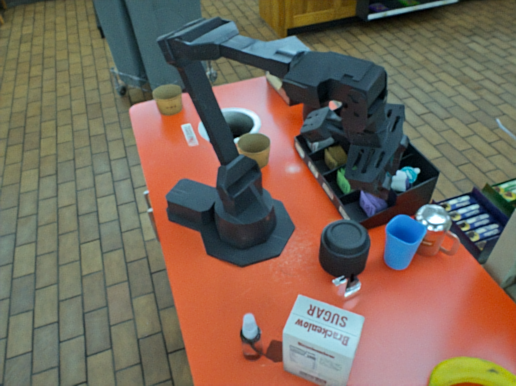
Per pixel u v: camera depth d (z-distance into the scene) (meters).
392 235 0.854
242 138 1.104
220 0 4.332
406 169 0.926
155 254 2.017
